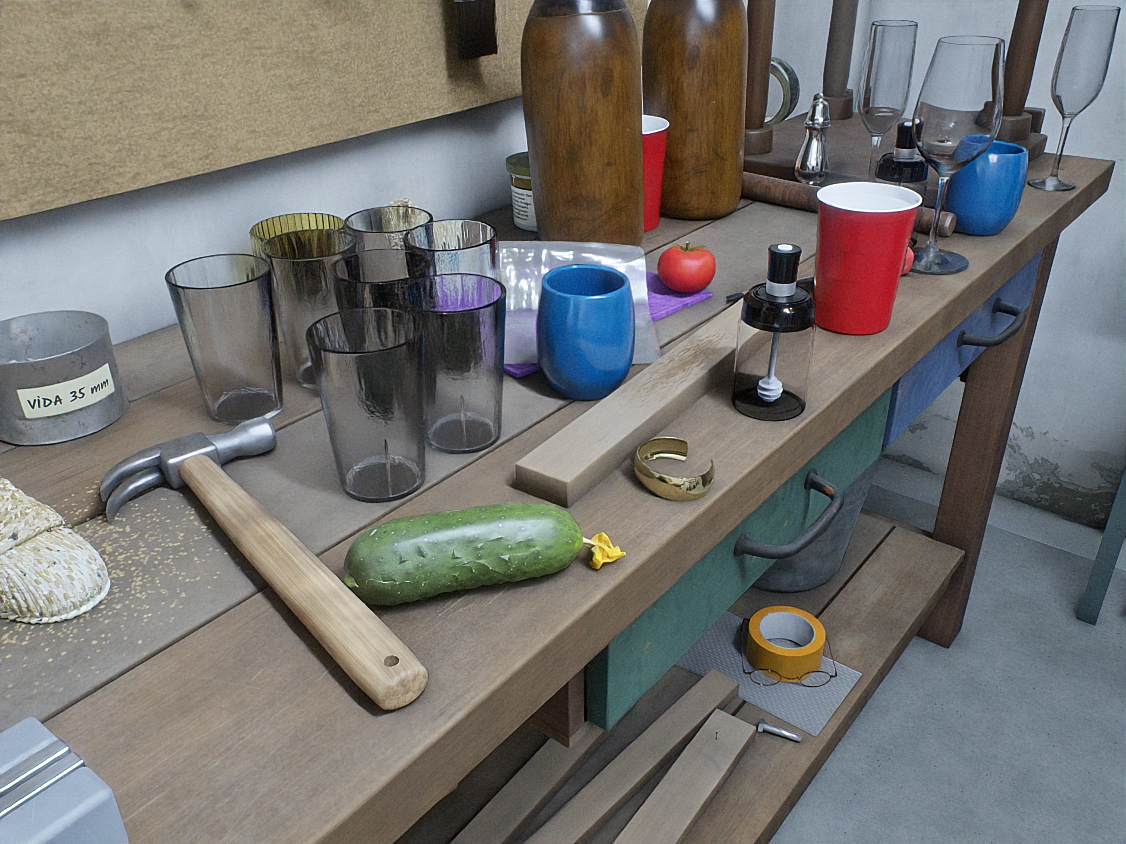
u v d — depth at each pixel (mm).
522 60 988
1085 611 1826
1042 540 2057
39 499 680
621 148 999
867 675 1411
